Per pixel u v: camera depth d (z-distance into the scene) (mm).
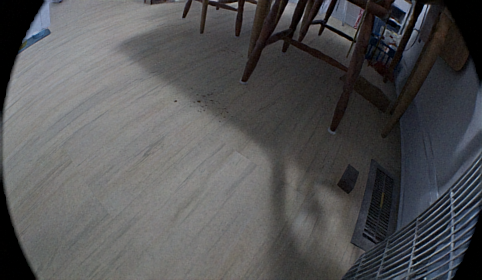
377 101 919
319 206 523
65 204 374
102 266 321
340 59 1267
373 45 1364
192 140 583
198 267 378
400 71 1314
